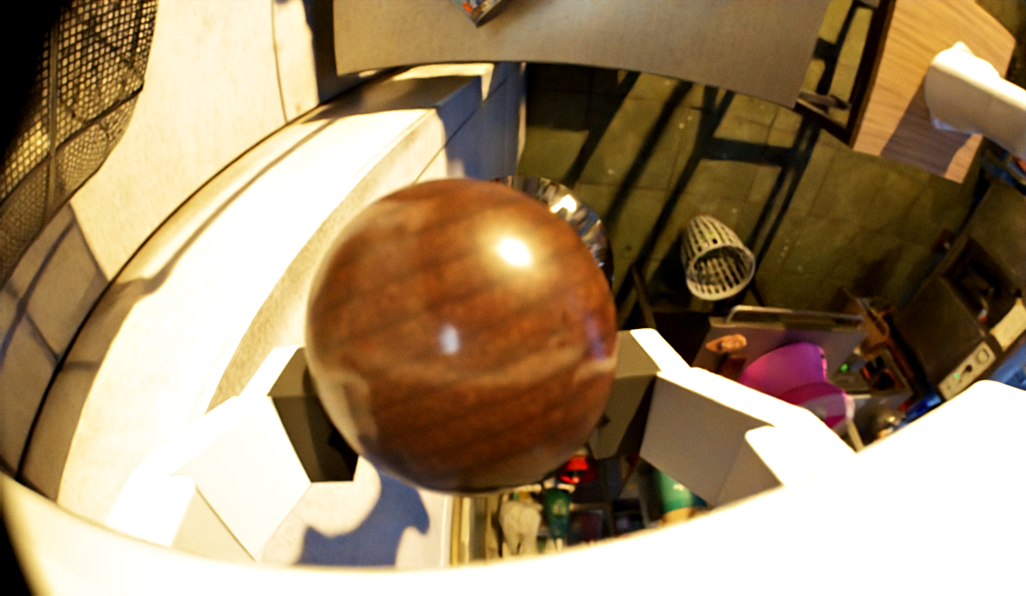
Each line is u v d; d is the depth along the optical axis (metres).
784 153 1.128
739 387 0.055
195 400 0.057
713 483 0.055
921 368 1.565
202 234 0.103
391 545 0.178
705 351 0.790
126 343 0.053
